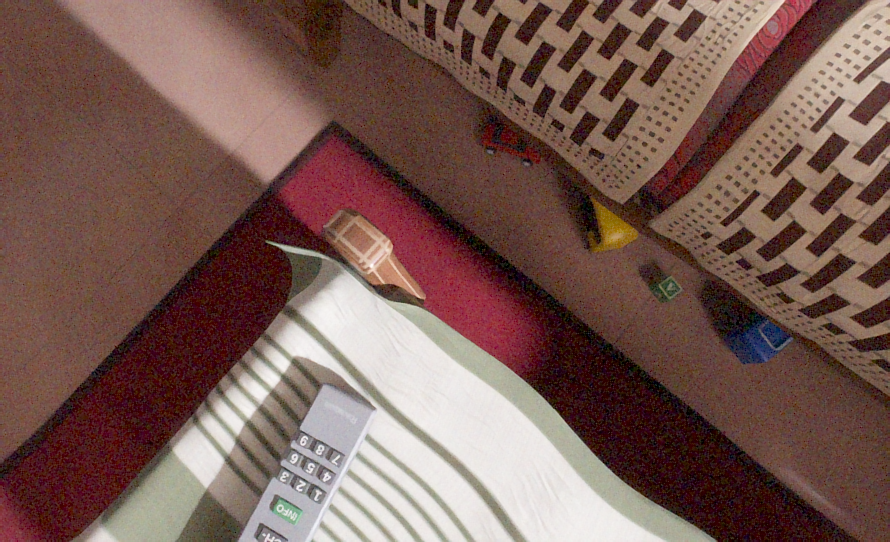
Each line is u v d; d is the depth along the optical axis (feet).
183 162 3.137
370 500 1.176
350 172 3.103
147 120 3.201
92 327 2.914
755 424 2.786
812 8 1.856
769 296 1.847
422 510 1.171
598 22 1.760
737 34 1.746
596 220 2.986
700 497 2.690
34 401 2.824
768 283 1.783
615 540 1.151
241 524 1.165
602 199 2.278
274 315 2.910
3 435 2.787
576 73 1.753
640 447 2.748
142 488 1.174
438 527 1.163
